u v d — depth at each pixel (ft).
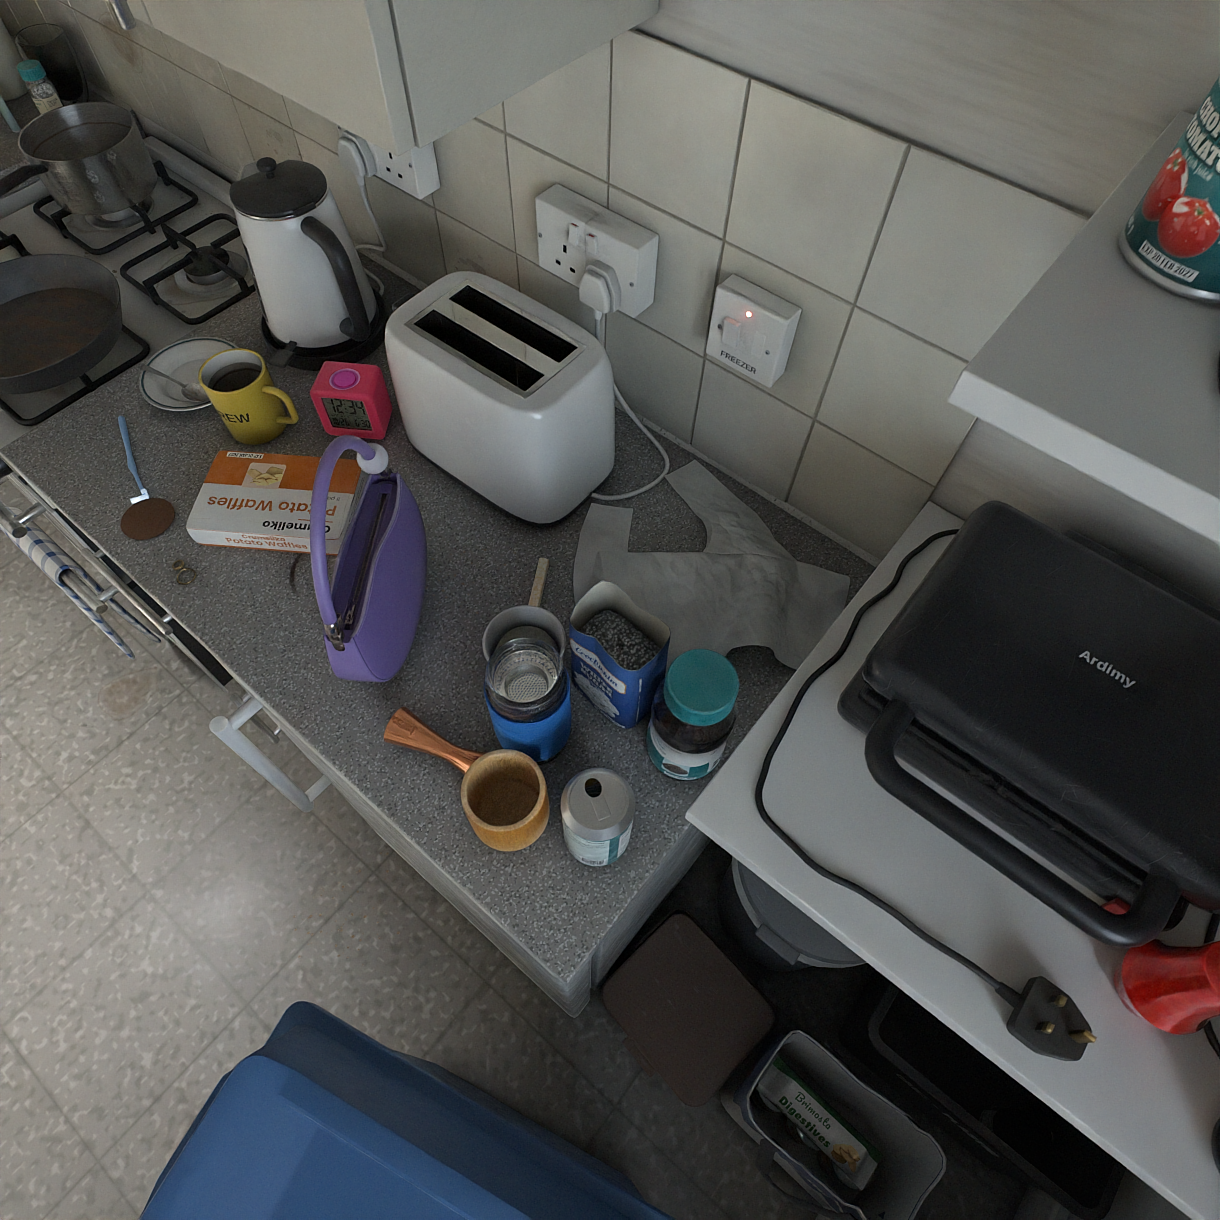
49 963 5.030
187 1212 2.196
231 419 3.225
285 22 1.710
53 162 3.957
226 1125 2.293
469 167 3.095
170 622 4.882
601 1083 4.741
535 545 3.122
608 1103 4.689
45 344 3.700
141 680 6.058
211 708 5.948
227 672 5.590
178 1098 4.666
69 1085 4.689
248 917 5.193
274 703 2.761
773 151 2.214
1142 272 1.284
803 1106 4.188
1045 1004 1.852
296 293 3.309
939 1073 4.782
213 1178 2.241
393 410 3.484
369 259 4.021
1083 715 1.891
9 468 3.721
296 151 3.836
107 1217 4.369
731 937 5.023
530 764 2.375
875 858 2.098
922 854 2.105
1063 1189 3.946
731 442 3.190
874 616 2.482
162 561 3.059
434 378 2.789
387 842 5.082
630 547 3.124
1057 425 1.140
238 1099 2.323
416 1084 2.753
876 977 4.879
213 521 3.018
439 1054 4.807
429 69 1.706
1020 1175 4.083
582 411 2.782
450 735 2.710
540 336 2.900
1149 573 2.206
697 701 2.195
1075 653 1.978
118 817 5.516
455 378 2.724
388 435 3.408
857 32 1.884
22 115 4.684
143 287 4.063
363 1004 4.941
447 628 2.925
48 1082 4.695
